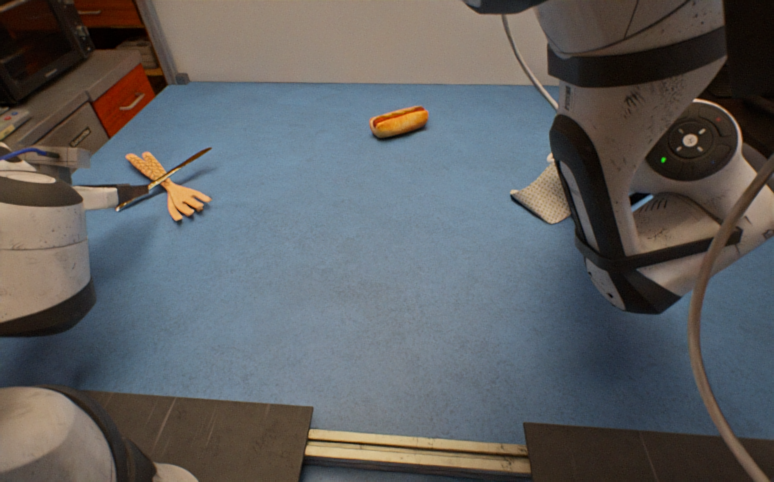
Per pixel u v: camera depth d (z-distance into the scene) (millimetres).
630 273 392
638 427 493
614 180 328
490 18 1087
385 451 452
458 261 697
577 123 316
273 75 1244
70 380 555
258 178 889
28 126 1118
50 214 429
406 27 1119
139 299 654
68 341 600
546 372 547
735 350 564
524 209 792
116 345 593
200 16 1143
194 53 1217
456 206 804
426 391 532
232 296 654
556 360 559
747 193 187
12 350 591
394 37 1140
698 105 348
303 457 446
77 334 608
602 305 624
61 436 243
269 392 536
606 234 364
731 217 191
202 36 1181
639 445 444
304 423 470
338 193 843
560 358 561
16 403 249
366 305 634
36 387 292
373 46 1161
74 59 1396
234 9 1123
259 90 1217
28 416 241
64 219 442
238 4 1114
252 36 1169
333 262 702
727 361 552
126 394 500
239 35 1170
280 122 1070
